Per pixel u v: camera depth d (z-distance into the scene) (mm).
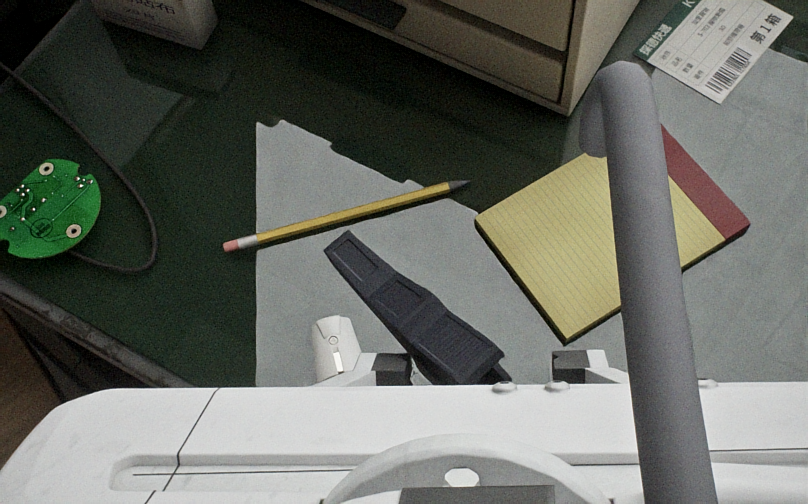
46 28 1332
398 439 203
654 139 69
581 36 614
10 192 680
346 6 690
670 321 61
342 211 669
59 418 221
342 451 199
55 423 219
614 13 673
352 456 198
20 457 204
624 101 71
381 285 295
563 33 621
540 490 125
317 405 221
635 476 187
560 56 653
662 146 70
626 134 69
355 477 171
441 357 260
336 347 594
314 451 199
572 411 211
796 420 202
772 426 200
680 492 55
